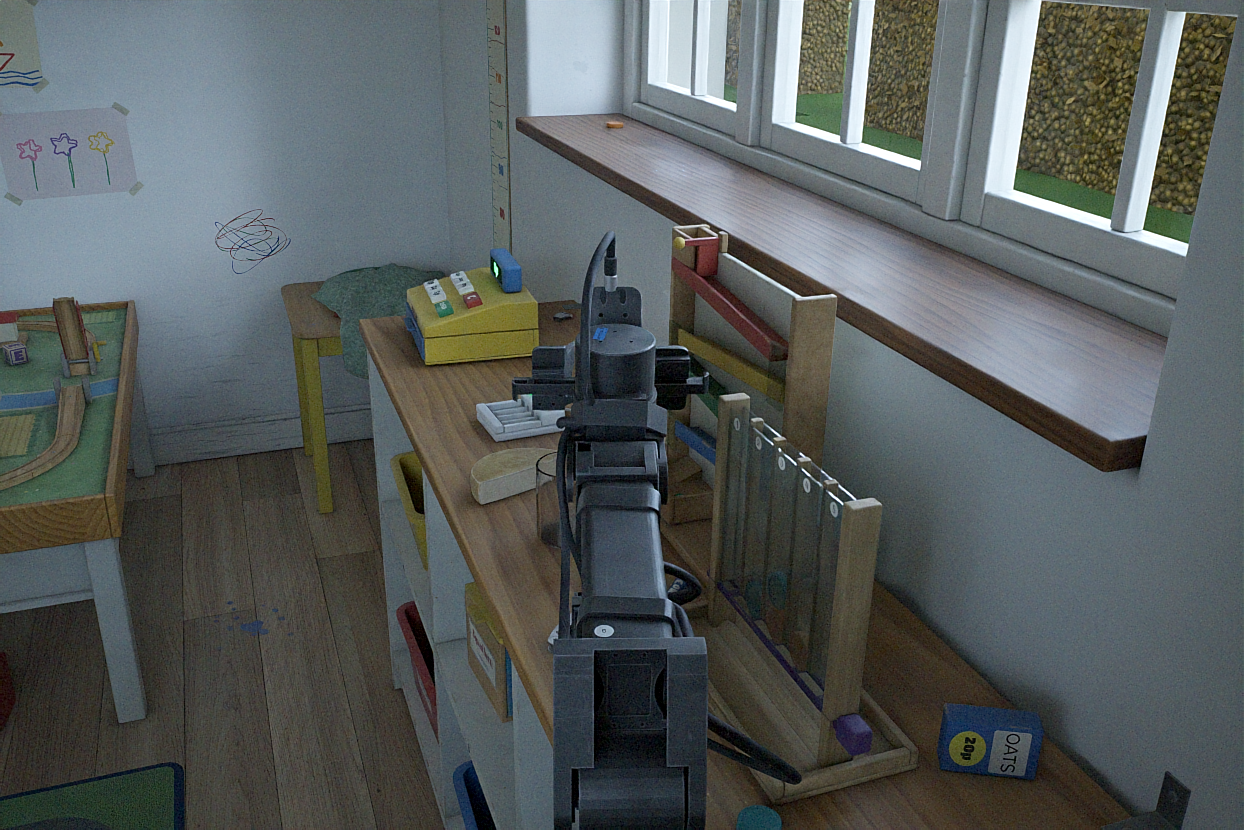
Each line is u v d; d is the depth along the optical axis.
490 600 1.142
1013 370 0.978
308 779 1.998
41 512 1.915
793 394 1.069
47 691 2.216
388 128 3.049
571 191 2.086
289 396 3.229
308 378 2.763
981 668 1.066
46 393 2.404
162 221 2.936
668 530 1.251
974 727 0.891
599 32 2.298
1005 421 0.989
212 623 2.443
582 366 0.826
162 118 2.845
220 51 2.835
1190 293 0.783
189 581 2.599
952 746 0.901
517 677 1.139
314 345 2.738
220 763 2.033
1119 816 0.868
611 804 0.617
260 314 3.114
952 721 0.893
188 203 2.942
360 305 2.813
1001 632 1.031
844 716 0.874
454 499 1.337
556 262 2.234
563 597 0.852
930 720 0.971
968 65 1.306
